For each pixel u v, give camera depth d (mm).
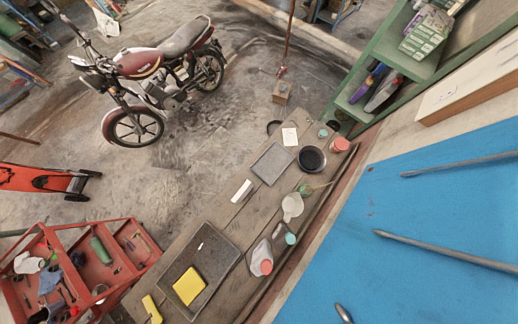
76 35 2503
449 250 169
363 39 2675
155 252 1270
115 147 1716
